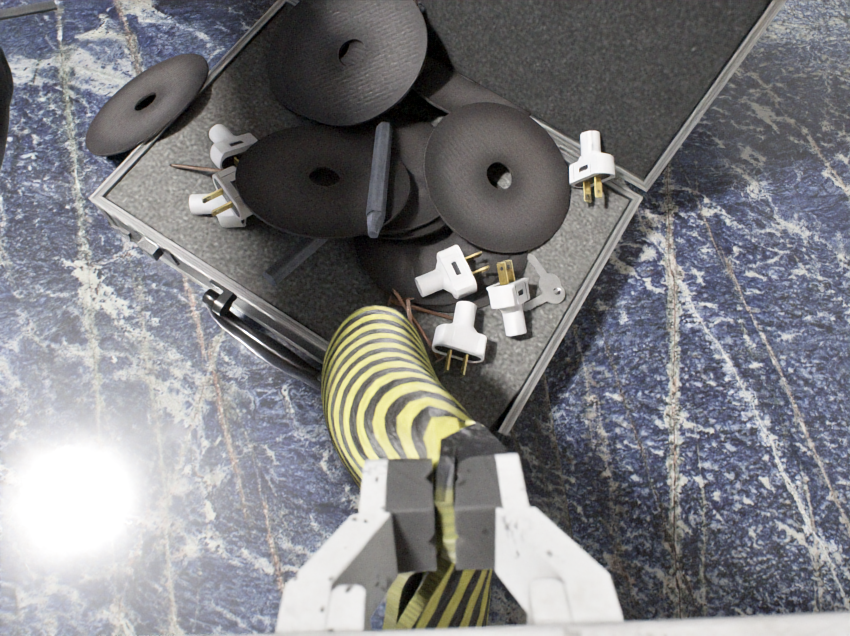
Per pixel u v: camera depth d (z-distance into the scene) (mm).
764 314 560
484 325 476
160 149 502
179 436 485
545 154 516
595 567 107
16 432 476
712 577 483
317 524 473
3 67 214
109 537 458
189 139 507
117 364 499
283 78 518
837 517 506
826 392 541
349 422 235
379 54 497
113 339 505
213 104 520
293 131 490
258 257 479
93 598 444
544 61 494
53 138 559
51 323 505
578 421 515
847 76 658
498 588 469
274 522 471
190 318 516
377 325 325
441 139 488
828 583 489
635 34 449
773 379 540
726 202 595
